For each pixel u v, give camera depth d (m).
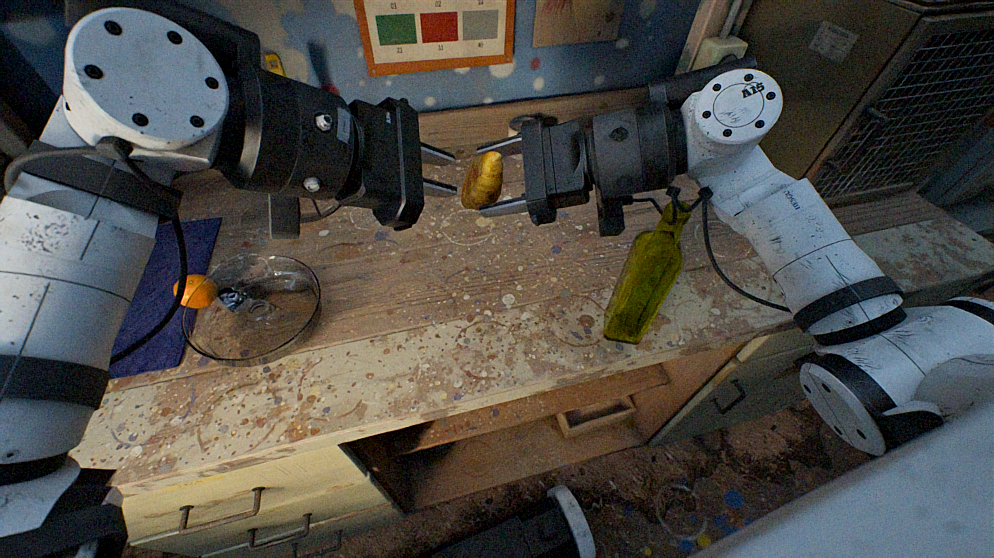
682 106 0.391
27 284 0.198
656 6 0.954
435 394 0.595
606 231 0.500
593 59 1.012
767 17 0.787
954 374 0.258
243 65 0.271
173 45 0.209
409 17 0.832
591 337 0.662
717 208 0.422
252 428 0.560
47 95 0.780
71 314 0.209
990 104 0.748
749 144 0.341
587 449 1.266
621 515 1.245
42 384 0.198
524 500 1.266
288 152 0.276
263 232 0.815
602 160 0.393
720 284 0.740
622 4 0.924
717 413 1.140
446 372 0.618
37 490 0.200
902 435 0.267
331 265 0.759
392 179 0.352
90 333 0.219
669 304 0.708
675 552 1.184
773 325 0.685
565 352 0.644
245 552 0.951
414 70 0.913
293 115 0.273
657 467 1.328
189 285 0.658
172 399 0.585
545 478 1.311
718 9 0.758
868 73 0.642
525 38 0.931
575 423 1.310
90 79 0.187
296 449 0.561
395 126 0.360
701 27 0.784
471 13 0.856
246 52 0.271
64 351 0.209
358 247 0.790
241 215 0.847
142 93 0.201
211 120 0.223
